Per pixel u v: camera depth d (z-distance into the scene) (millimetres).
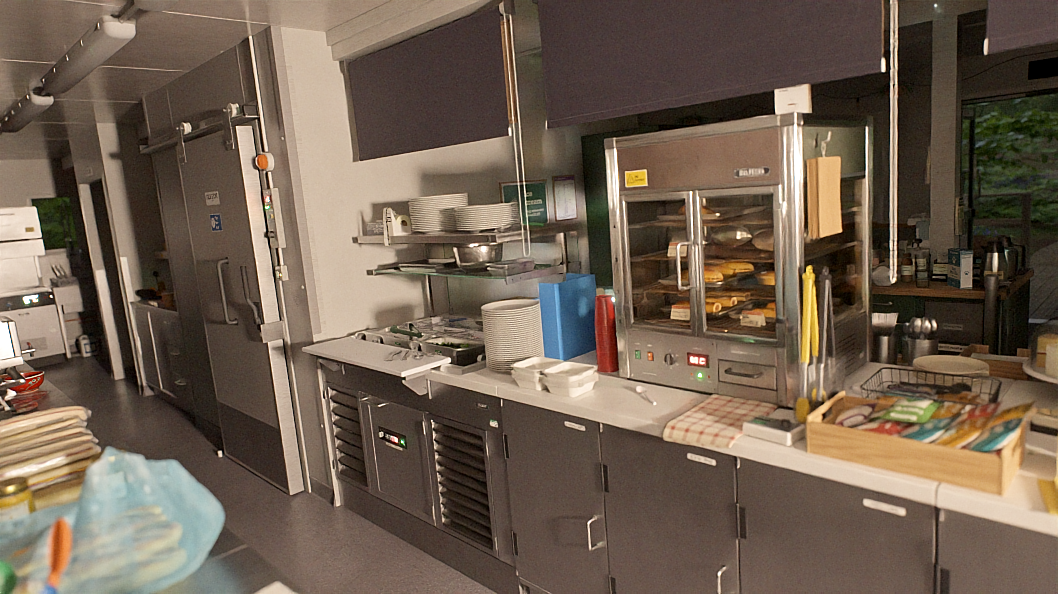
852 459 1534
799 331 1828
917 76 6392
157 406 5700
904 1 3697
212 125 3664
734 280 2185
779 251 1828
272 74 3211
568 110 2358
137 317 5859
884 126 6670
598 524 2140
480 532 2633
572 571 2269
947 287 3481
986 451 1357
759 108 7555
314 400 3491
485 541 2629
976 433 1366
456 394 2590
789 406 1886
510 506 2455
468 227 2817
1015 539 1309
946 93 3629
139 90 4424
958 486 1385
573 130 4702
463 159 4008
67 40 3107
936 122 3685
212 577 1277
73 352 8496
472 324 3558
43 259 8259
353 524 3304
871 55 1638
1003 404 1814
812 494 1598
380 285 3640
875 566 1518
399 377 2610
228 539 1422
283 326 3566
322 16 3063
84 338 8546
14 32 2914
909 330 2382
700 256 2009
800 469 1598
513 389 2327
